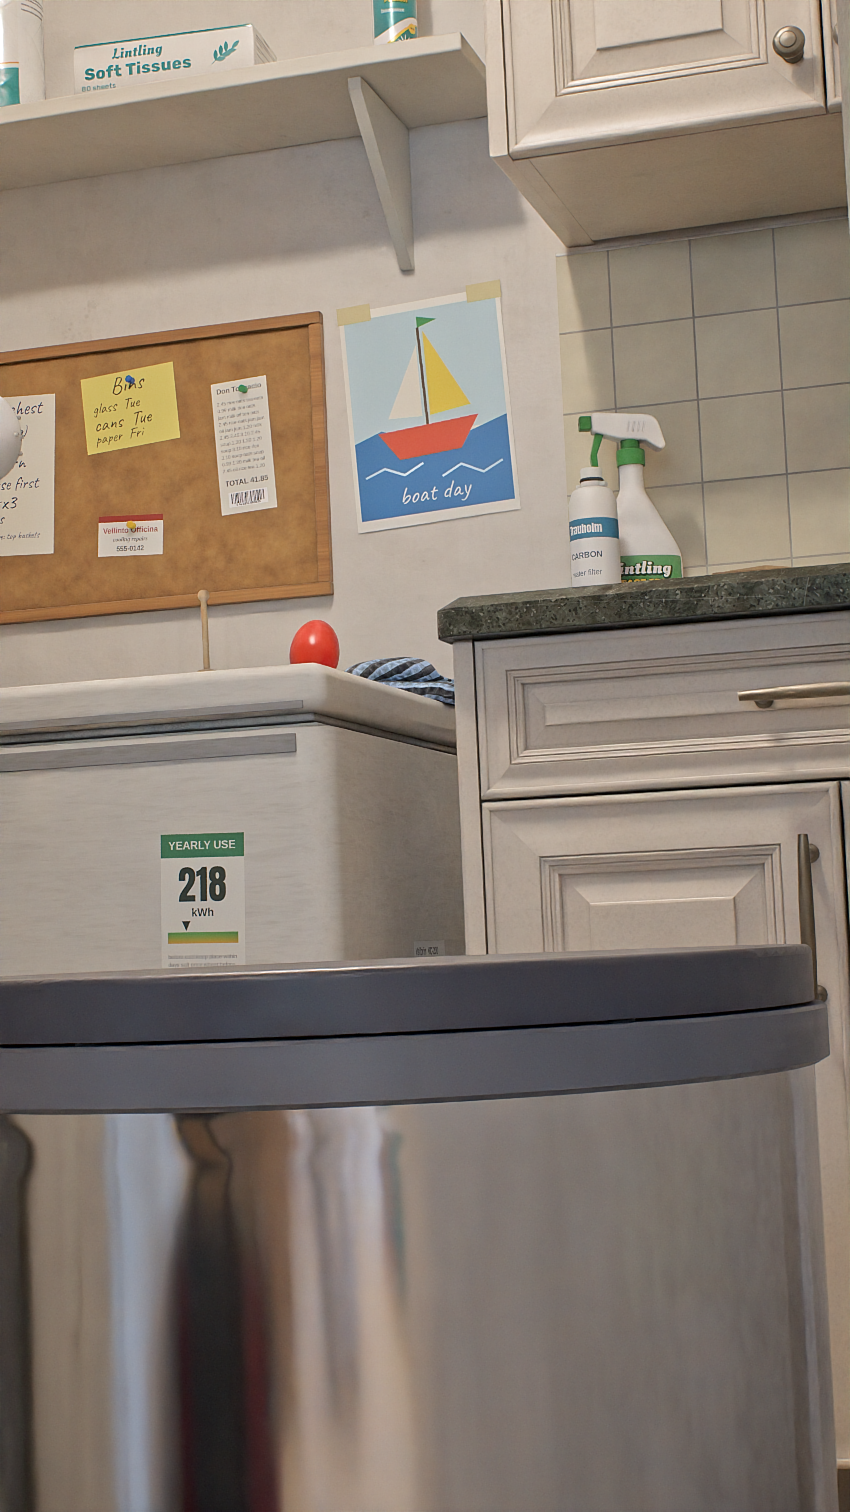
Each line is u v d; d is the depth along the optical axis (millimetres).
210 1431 541
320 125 2803
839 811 2044
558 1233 551
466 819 2144
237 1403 540
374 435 2814
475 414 2776
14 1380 567
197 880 2130
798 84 2335
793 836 2053
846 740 2043
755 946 649
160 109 2727
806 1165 625
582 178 2502
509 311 2774
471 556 2768
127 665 2895
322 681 2108
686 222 2673
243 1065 542
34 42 2847
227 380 2870
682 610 2063
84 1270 556
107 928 2154
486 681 2150
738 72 2350
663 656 2098
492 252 2786
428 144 2820
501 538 2758
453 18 2822
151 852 2146
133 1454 547
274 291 2869
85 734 2194
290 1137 544
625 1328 557
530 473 2753
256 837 2115
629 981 566
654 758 2095
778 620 2067
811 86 2329
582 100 2399
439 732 2466
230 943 2116
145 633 2891
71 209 2962
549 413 2751
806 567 2051
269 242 2876
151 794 2150
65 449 2932
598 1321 554
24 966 2178
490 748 2145
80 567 2914
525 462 2756
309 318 2836
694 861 2081
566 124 2406
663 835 2089
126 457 2905
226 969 635
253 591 2834
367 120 2675
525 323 2767
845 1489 2074
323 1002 545
